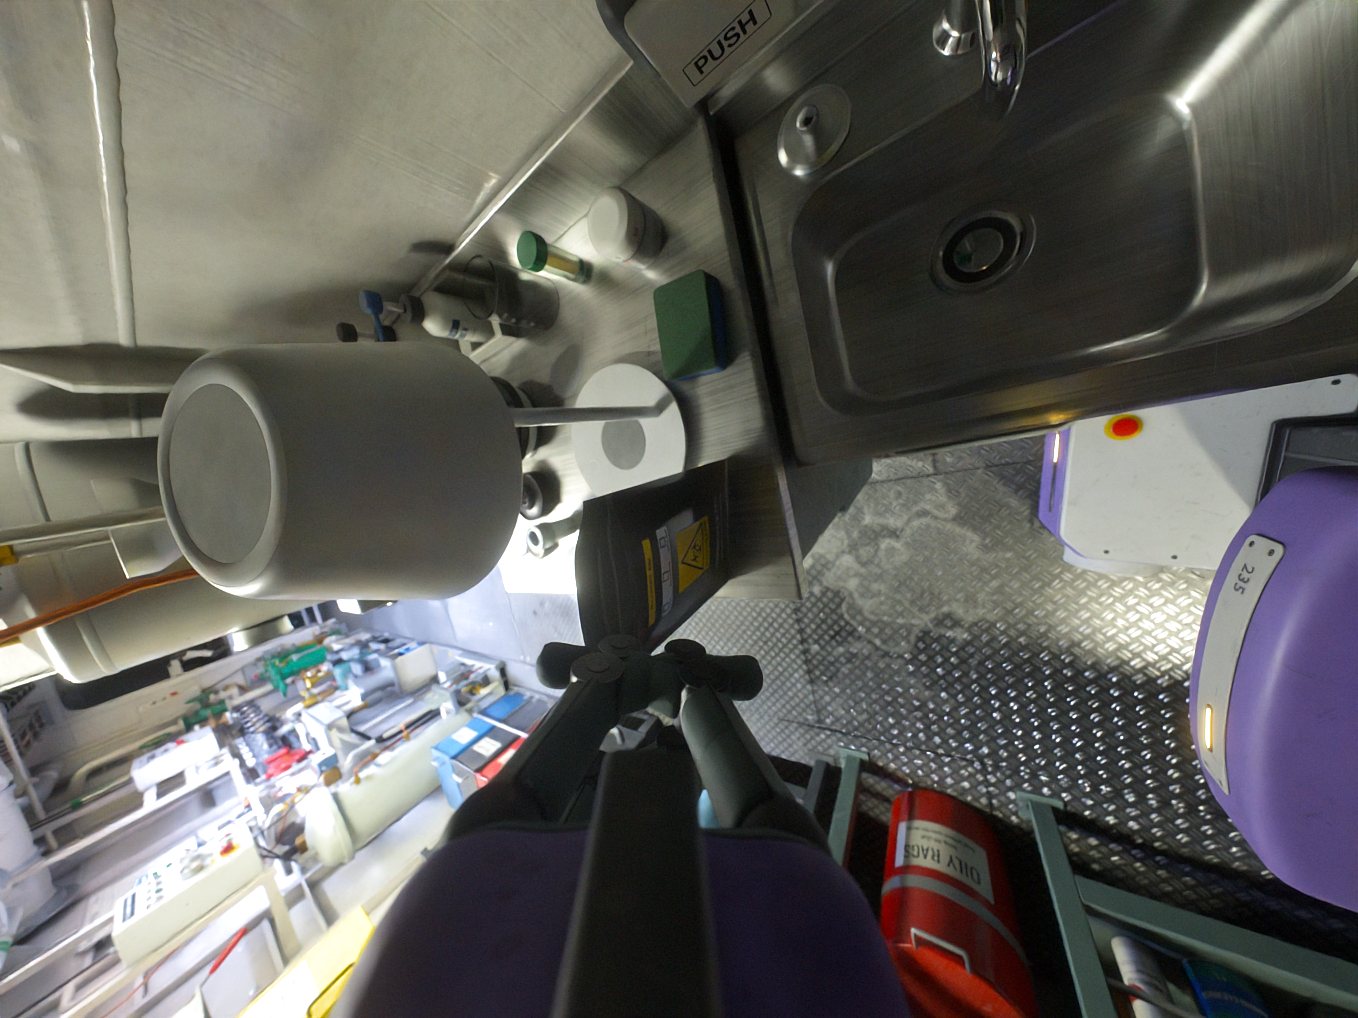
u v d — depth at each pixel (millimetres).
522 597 2406
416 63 279
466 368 256
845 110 335
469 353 603
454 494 225
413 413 212
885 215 429
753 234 402
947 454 1041
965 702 1141
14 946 1921
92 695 5366
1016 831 1136
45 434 738
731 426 412
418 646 3436
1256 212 279
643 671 125
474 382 252
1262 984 742
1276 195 265
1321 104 233
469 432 233
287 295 500
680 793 51
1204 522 657
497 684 2687
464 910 54
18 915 2028
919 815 1177
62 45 228
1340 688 229
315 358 196
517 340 577
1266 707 247
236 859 1666
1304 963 710
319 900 1995
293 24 242
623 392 464
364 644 3876
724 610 1562
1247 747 258
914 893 990
